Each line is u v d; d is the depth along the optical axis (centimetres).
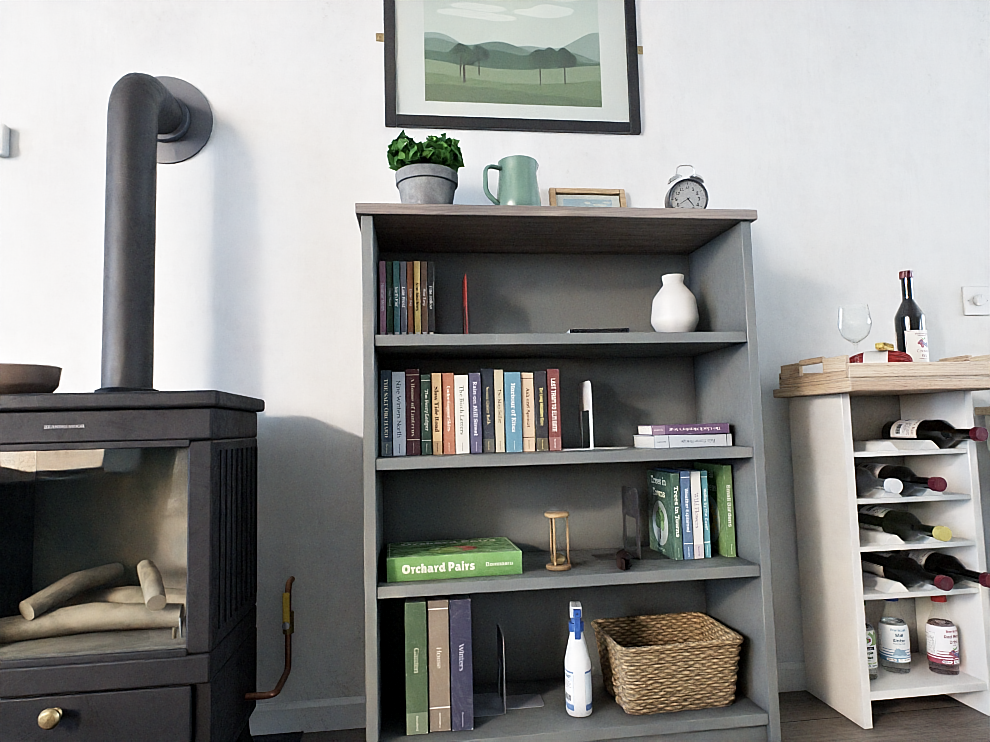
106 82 170.7
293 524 167.4
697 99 191.8
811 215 193.4
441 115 180.6
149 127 149.5
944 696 173.0
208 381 167.7
